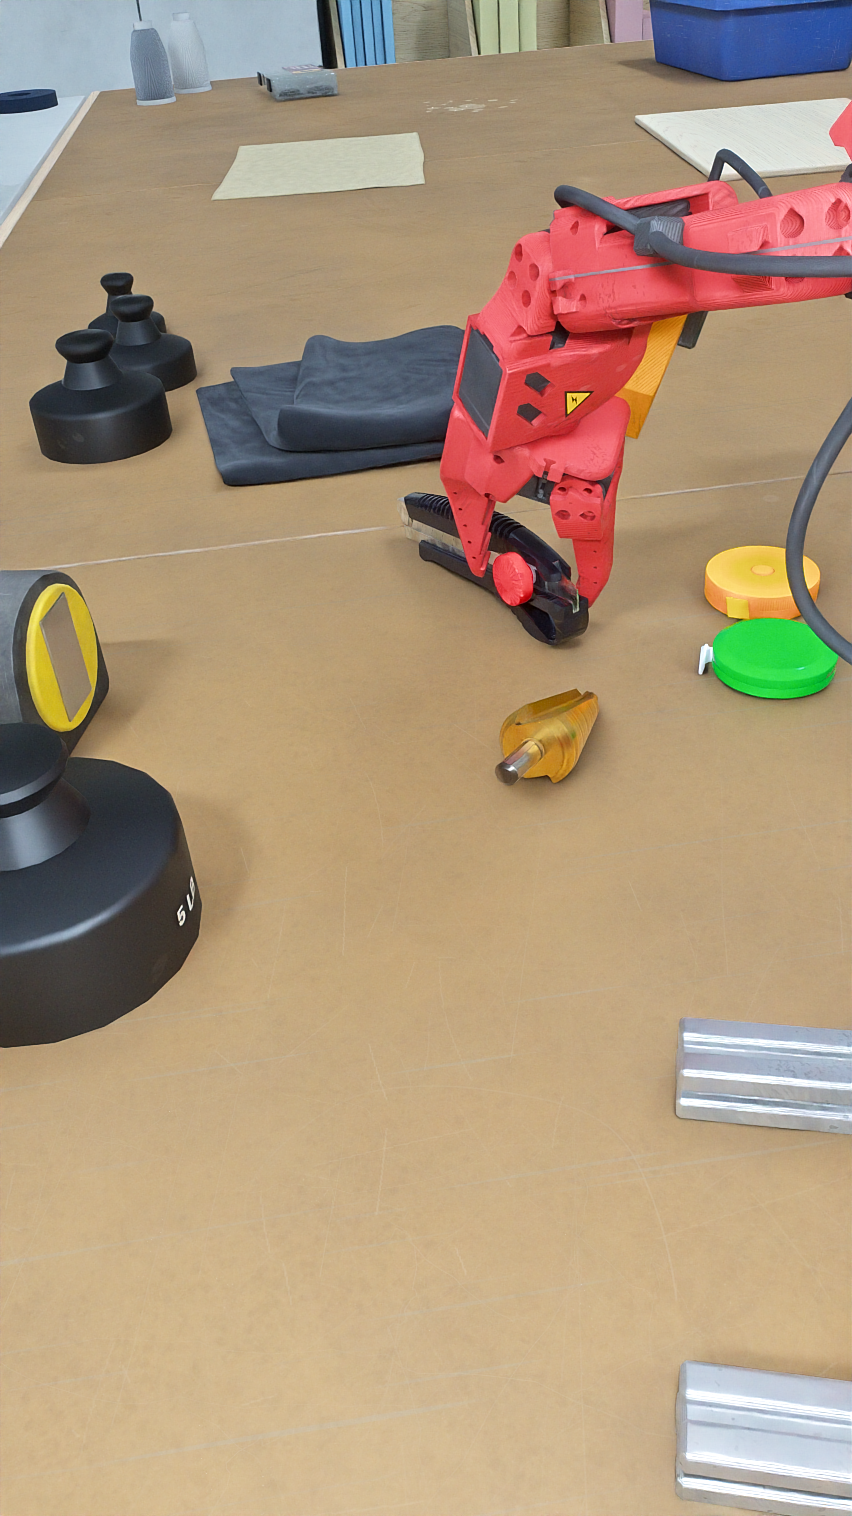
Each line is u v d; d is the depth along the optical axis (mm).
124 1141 329
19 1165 325
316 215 1248
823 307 884
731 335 846
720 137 1403
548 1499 249
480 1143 321
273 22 3071
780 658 480
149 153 1626
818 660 477
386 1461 258
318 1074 343
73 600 472
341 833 430
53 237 1247
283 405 754
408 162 1440
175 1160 323
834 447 269
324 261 1091
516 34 3162
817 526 599
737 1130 318
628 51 2167
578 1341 276
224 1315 286
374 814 437
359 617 556
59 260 1163
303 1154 322
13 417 808
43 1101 342
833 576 557
